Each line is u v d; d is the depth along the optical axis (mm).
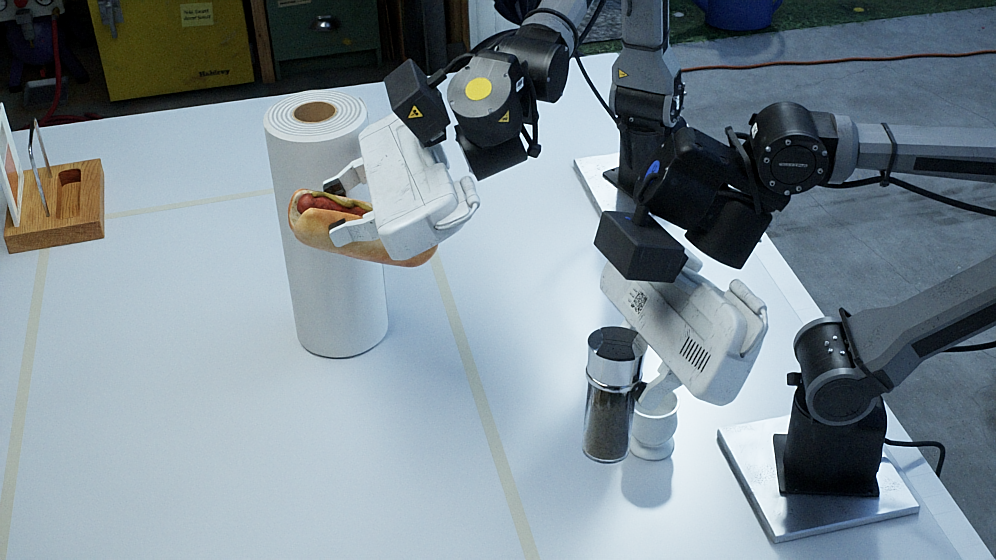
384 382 1293
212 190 1608
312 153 1166
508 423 1239
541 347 1335
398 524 1132
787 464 1155
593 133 1710
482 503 1151
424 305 1399
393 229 1023
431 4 2982
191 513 1146
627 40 1442
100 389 1291
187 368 1317
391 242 1028
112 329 1374
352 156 1189
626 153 1535
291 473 1187
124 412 1261
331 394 1279
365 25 3575
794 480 1148
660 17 1405
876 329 1065
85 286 1441
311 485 1174
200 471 1191
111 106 3525
